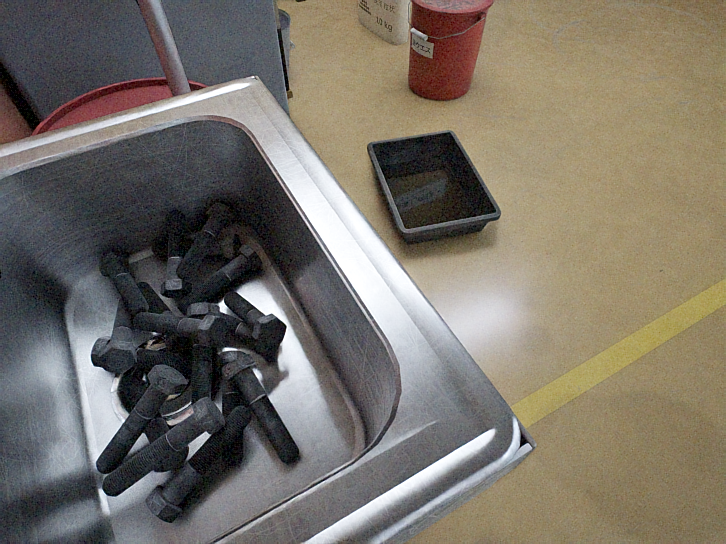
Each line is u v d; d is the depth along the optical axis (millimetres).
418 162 1671
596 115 1862
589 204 1556
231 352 370
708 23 2330
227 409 349
